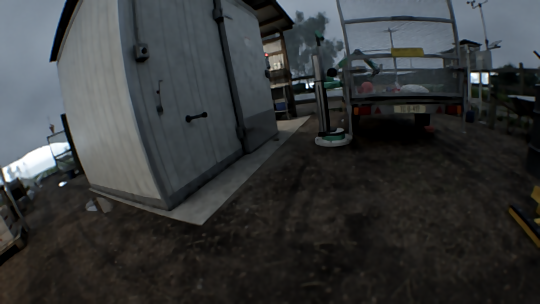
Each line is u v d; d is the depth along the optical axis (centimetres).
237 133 215.3
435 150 137.3
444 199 77.0
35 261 65.1
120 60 87.2
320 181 132.6
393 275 51.5
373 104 151.4
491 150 104.0
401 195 93.5
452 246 50.1
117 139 122.2
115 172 148.8
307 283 59.4
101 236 102.3
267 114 278.2
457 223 58.8
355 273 58.2
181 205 132.7
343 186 119.1
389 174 119.0
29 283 45.0
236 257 78.3
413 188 95.2
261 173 166.2
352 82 145.3
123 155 126.9
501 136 124.1
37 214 159.8
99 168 171.1
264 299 56.2
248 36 222.5
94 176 196.0
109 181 168.3
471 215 57.6
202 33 152.7
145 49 92.6
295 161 179.4
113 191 173.1
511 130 130.6
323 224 88.8
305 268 66.5
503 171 72.5
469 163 99.3
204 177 163.9
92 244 92.9
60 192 260.7
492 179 71.9
